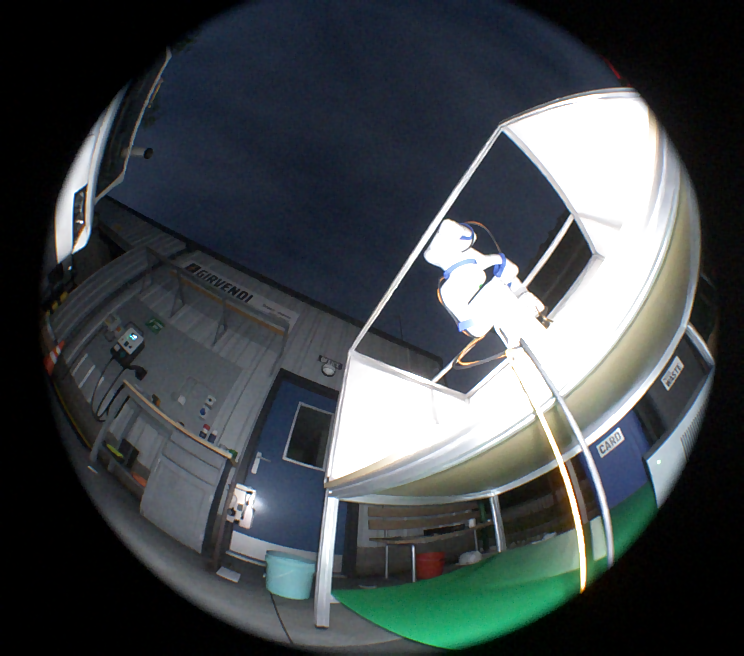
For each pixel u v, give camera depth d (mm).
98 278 965
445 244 666
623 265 136
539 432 389
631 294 121
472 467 500
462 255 579
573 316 202
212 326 2106
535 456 552
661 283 133
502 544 590
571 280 1835
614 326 140
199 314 2068
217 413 1443
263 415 1724
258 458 1437
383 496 736
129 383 720
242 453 1323
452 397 1710
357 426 1060
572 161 485
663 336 220
